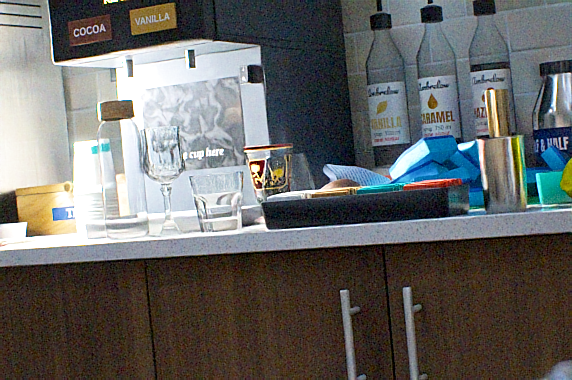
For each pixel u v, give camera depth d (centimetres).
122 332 191.4
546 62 204.7
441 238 162.6
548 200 169.4
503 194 162.5
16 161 250.3
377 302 170.6
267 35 206.5
